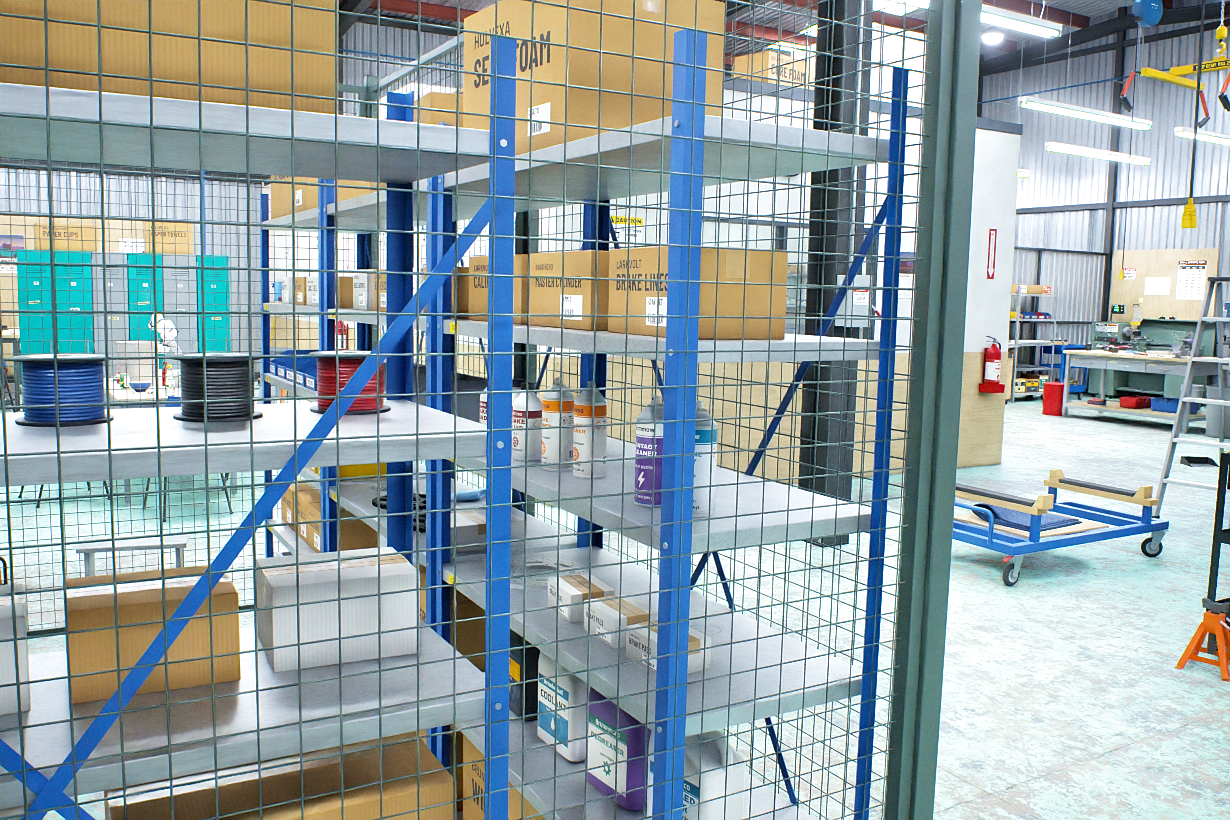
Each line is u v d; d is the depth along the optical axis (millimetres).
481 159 1374
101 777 1168
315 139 1170
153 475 1163
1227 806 3033
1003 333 9321
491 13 2158
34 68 1021
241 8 1185
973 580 5511
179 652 1394
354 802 1419
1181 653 4393
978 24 1643
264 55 1203
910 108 8434
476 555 2594
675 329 1530
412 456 1318
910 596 1724
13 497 7033
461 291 2559
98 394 1379
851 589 5298
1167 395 15523
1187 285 15764
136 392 7167
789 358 1639
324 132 1218
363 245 4494
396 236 1726
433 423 1453
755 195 7749
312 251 12958
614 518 1720
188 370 1417
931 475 1715
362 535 3871
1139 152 16460
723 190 7597
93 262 9198
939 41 1624
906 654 1737
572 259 1951
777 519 1703
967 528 5841
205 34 1168
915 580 1722
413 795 1458
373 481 3559
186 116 1140
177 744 1163
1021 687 3980
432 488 2511
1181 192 15871
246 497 7245
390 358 1744
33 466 1100
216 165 1493
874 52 8728
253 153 1352
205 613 1406
